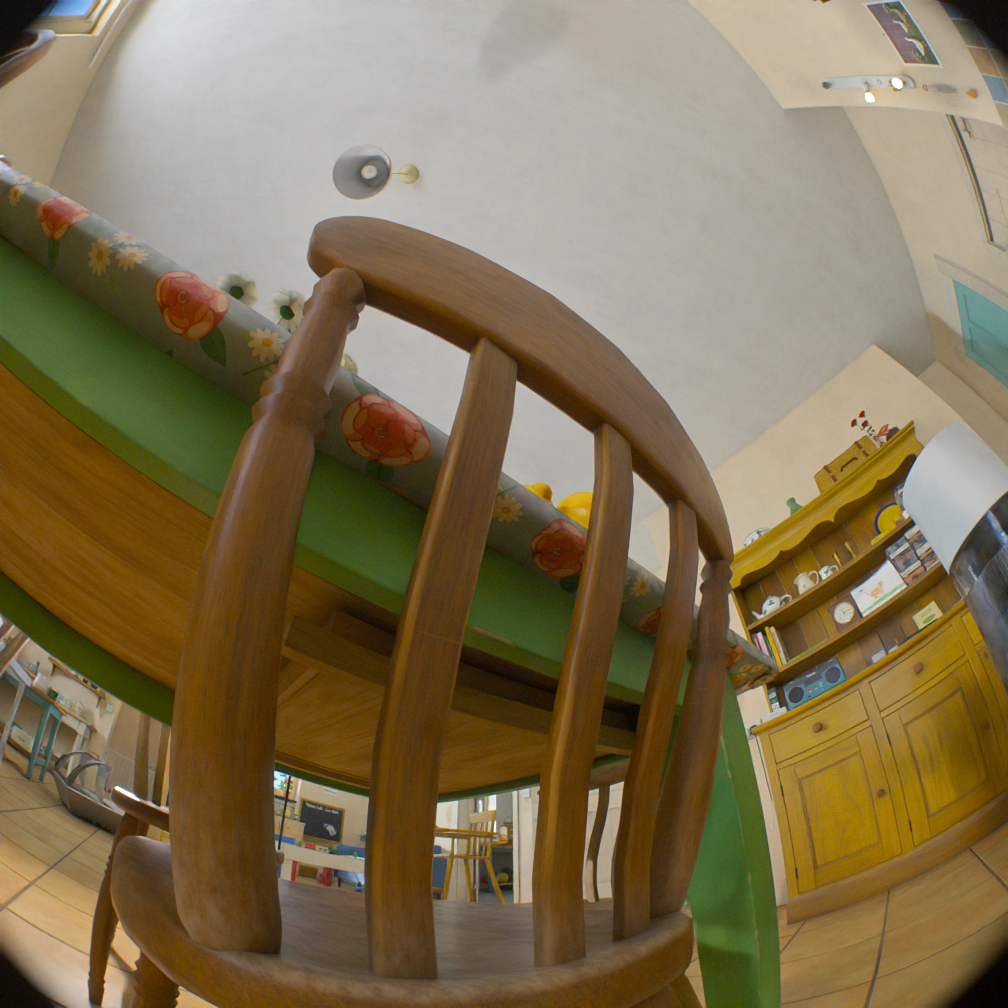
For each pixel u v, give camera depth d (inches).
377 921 3.55
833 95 33.57
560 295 88.22
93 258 6.01
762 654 20.57
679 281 84.27
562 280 85.83
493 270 10.55
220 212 68.36
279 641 4.96
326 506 9.56
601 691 7.49
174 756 3.48
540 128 62.62
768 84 46.30
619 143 63.87
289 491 5.58
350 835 181.05
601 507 9.01
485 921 9.18
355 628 14.76
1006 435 57.93
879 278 74.05
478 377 8.24
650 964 3.71
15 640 19.38
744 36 36.32
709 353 95.98
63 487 11.17
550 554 13.17
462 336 9.03
